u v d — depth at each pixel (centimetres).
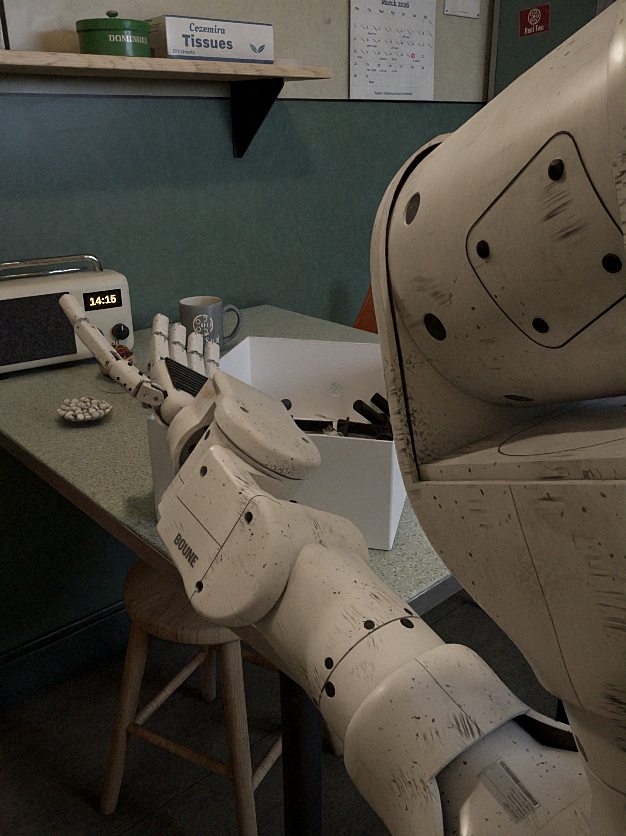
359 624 38.8
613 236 16.0
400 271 24.1
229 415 48.4
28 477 145.5
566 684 20.1
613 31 15.3
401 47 180.4
